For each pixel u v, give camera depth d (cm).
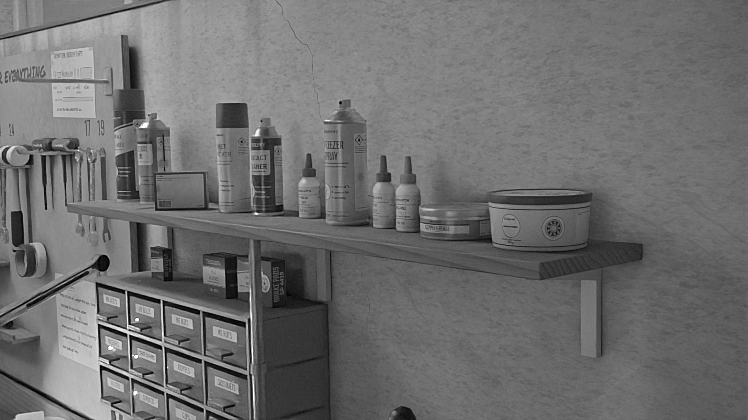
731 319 102.9
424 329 140.9
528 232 105.4
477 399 133.5
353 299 153.4
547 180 120.9
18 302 187.5
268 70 166.8
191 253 193.0
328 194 137.4
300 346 155.2
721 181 102.5
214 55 180.2
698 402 106.8
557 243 105.3
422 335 141.3
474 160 130.4
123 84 202.9
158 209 168.1
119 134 188.0
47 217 241.3
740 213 101.2
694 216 105.4
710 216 103.9
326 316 158.6
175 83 192.6
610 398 116.0
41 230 245.1
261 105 169.3
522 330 126.1
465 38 129.9
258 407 144.0
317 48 155.5
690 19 103.9
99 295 191.6
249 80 171.7
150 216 163.2
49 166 237.6
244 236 140.6
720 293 103.7
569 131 117.6
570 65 116.7
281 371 152.9
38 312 251.3
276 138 153.4
